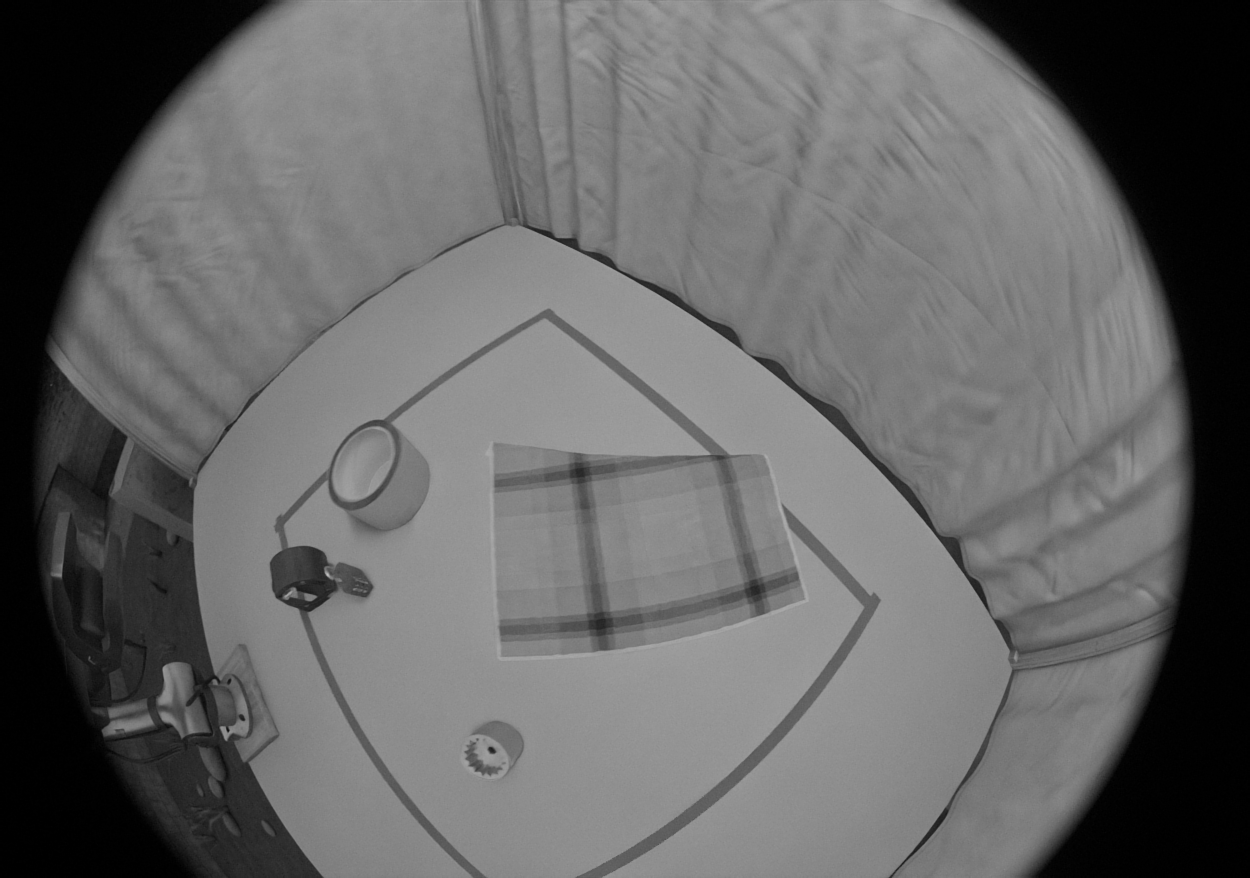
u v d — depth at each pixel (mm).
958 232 140
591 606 319
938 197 130
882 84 81
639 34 167
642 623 311
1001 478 217
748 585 325
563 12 156
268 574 314
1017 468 191
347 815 179
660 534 350
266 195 226
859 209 211
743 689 279
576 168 437
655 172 358
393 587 322
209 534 330
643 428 407
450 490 373
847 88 107
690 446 396
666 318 496
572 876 181
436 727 258
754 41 116
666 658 297
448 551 342
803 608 312
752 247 358
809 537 345
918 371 271
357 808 189
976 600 286
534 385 438
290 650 272
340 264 471
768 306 381
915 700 244
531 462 380
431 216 550
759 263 366
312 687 256
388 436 339
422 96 297
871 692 260
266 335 422
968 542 308
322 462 393
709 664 293
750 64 145
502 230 663
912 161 122
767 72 146
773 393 433
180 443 327
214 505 356
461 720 264
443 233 605
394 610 311
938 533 337
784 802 214
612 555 341
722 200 322
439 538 348
